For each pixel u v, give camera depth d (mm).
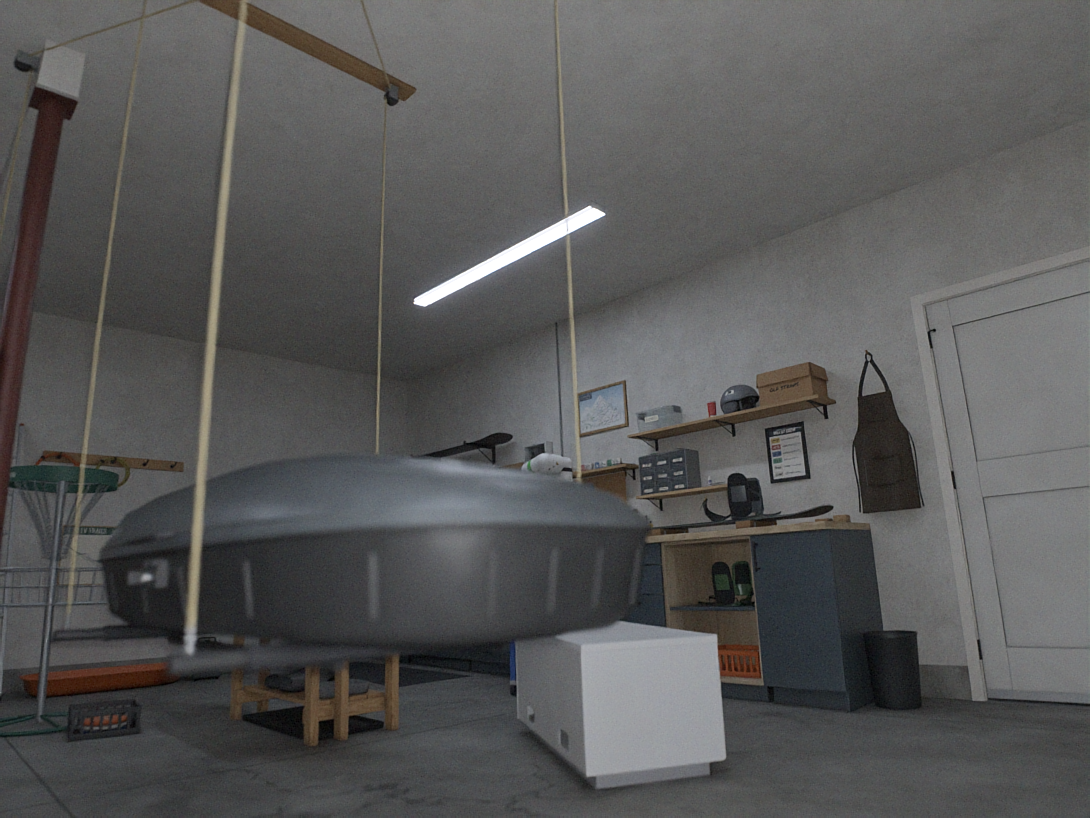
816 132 3376
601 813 2026
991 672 3288
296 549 1121
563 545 1126
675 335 4951
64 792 2327
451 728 3274
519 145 3408
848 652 3334
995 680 3271
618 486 5109
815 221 4269
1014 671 3220
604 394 5351
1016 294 3433
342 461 1260
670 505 4785
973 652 3343
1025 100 3152
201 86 2887
